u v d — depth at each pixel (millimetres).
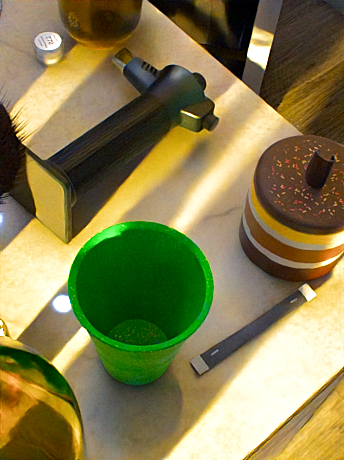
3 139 389
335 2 1895
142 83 562
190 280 409
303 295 496
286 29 1843
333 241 463
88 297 410
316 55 1795
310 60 1783
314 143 485
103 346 380
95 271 409
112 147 506
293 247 469
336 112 1686
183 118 550
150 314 467
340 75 1760
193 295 408
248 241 504
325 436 1236
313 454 1217
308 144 484
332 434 1239
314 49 1808
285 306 489
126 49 583
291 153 478
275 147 480
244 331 476
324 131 1648
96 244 394
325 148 483
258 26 1219
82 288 395
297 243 463
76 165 488
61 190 460
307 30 1848
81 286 392
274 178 465
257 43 1252
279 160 474
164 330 468
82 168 490
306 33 1840
